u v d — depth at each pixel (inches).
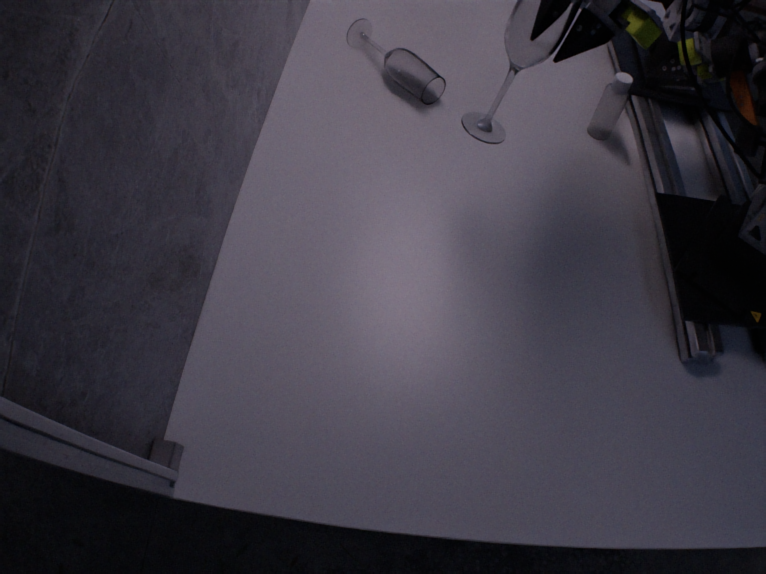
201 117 21.63
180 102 19.41
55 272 13.07
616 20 16.79
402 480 20.21
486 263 25.50
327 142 29.81
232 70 24.44
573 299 24.44
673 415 21.38
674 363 22.66
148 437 19.55
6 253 11.04
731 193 26.62
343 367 22.71
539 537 18.97
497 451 20.78
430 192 27.83
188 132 20.55
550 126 30.65
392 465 20.53
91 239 14.66
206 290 24.65
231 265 25.45
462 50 34.59
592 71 33.71
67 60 12.24
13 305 11.46
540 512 19.47
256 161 29.07
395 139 29.92
